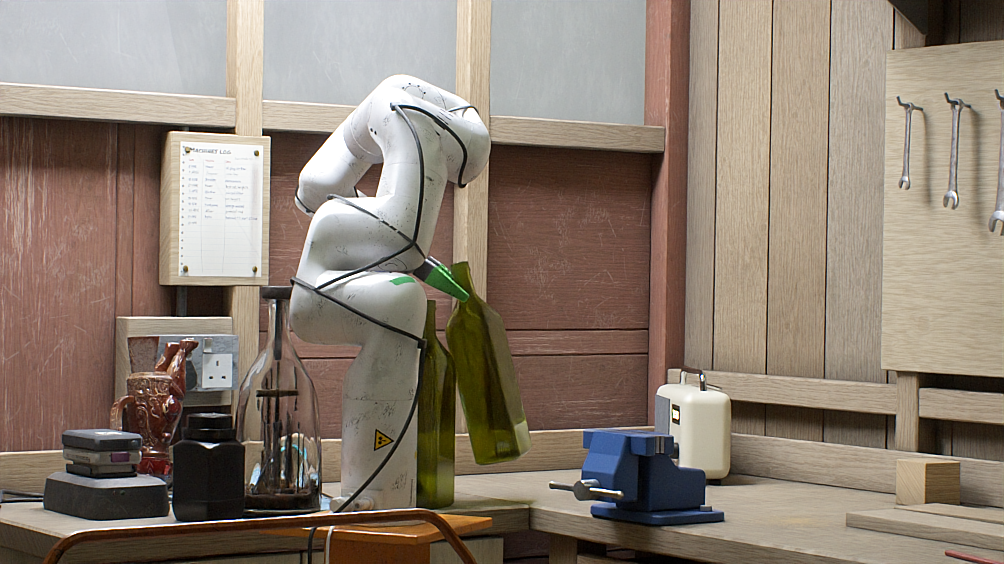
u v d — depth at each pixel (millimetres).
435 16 3774
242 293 3460
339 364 3617
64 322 3324
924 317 3462
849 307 3677
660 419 3766
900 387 3518
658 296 3997
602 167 3944
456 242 3739
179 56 3480
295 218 3562
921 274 3467
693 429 3585
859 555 2753
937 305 3440
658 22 4003
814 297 3746
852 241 3673
